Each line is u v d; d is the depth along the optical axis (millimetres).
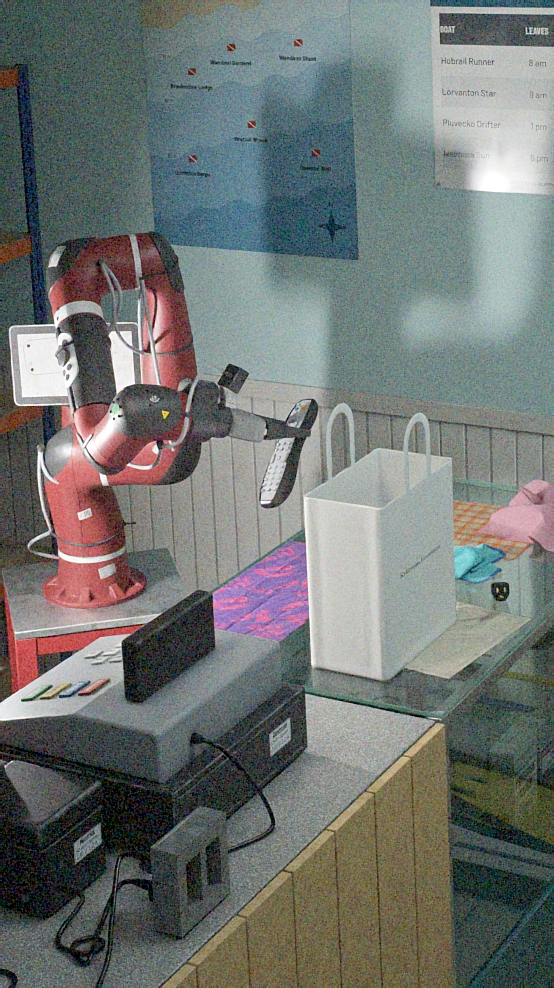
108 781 2665
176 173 4688
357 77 4392
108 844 2700
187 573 4940
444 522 3304
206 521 4875
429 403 4476
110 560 3900
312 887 2665
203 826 2500
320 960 2702
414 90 4329
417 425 4513
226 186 4625
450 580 3343
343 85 4411
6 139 4922
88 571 3889
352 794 2806
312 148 4487
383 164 4407
